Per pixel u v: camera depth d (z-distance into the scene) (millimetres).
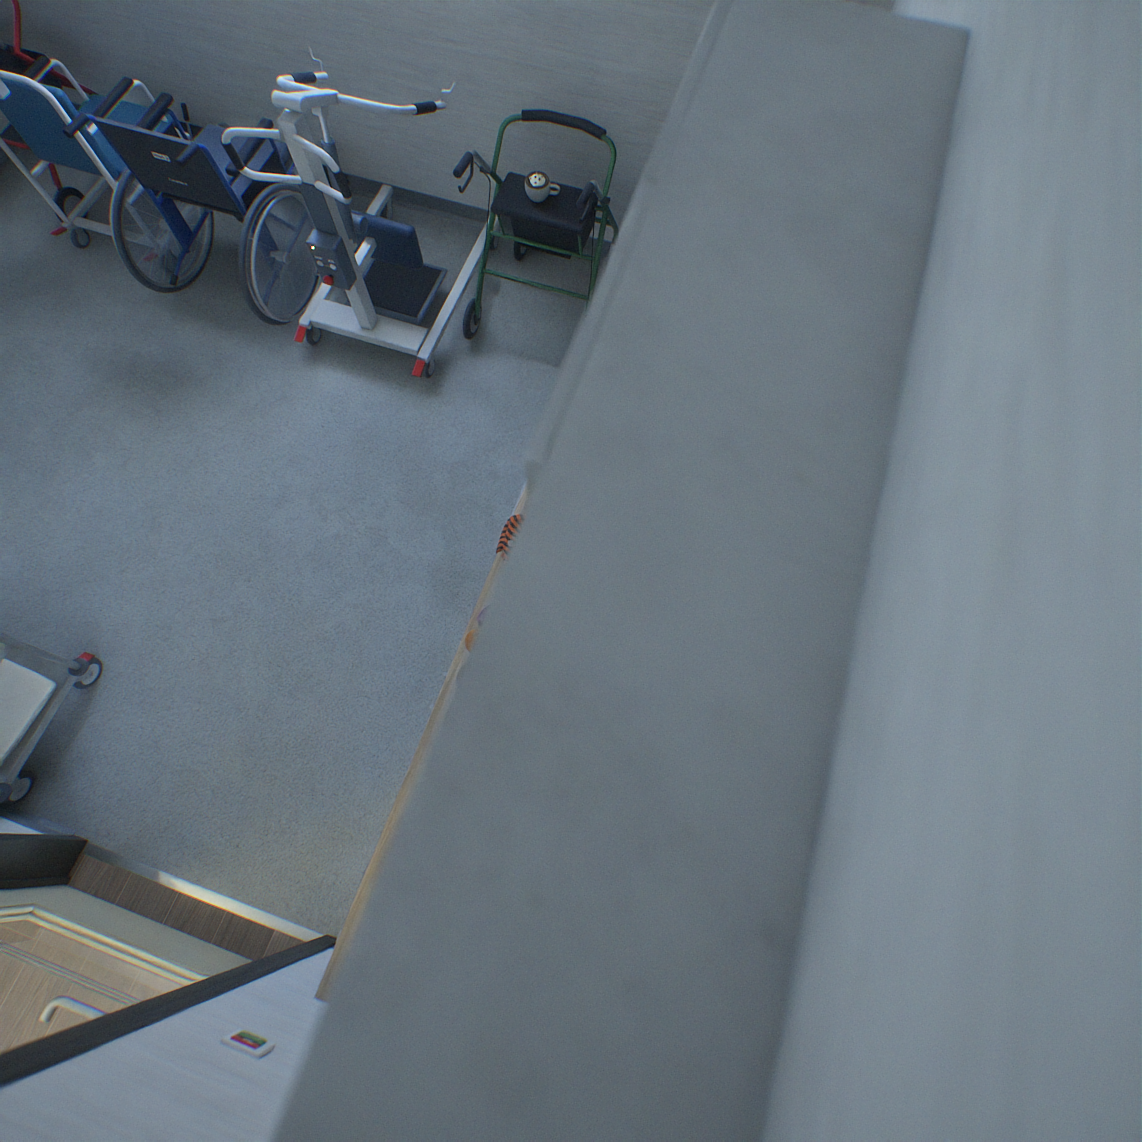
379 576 2916
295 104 2254
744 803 558
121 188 2949
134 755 2633
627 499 661
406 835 547
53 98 2700
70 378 3279
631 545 643
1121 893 237
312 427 3190
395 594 2887
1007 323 491
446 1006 504
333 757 2637
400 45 2935
